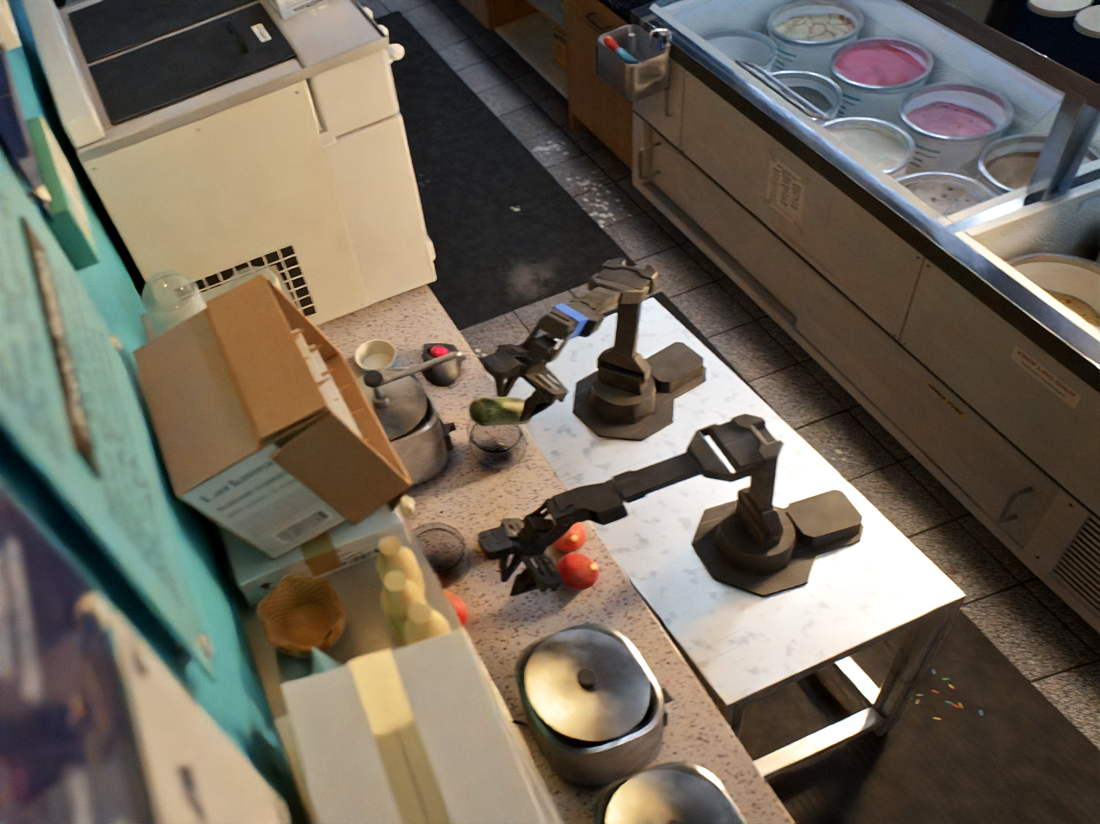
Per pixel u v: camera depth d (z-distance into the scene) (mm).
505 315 3601
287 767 1419
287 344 1446
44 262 1070
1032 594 2589
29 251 1029
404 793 1087
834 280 2805
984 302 2271
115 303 1799
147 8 2313
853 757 2437
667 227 3699
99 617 672
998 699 2449
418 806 1075
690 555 2066
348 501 1493
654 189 3660
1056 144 2237
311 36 2079
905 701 2287
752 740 2512
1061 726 2391
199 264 2293
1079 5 2238
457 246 3886
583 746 1597
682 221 3525
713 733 1743
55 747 512
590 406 2345
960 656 2528
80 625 643
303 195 2235
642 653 1860
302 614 1555
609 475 2227
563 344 1807
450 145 4300
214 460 1397
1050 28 2222
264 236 2288
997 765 2366
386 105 2128
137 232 2179
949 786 2357
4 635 509
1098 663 2460
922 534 2750
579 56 3810
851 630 1897
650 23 3149
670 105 3248
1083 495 2257
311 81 2037
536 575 1778
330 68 2022
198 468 1402
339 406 1607
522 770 1075
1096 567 2342
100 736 588
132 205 2124
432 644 1188
